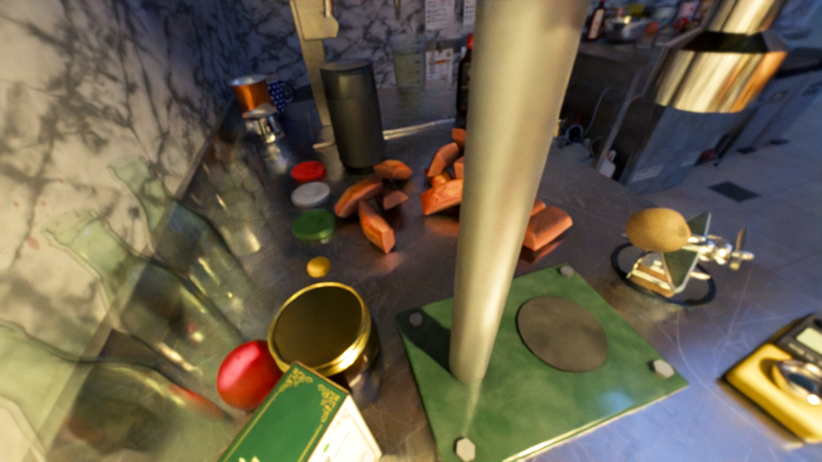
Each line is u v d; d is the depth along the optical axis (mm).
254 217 478
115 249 317
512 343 273
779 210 1692
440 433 223
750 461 207
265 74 1343
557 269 336
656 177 1721
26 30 279
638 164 1554
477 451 213
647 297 313
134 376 269
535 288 318
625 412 226
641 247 304
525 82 89
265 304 342
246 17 1201
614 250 363
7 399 197
